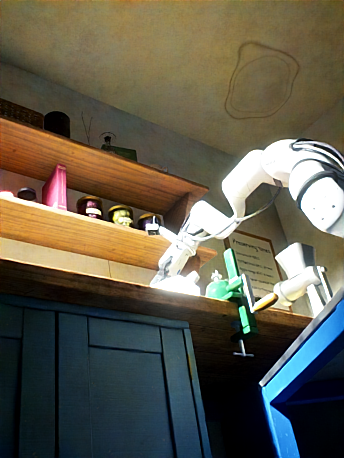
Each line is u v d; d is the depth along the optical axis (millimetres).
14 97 2033
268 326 1210
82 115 2228
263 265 2378
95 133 2212
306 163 1077
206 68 2294
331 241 2413
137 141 2364
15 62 2127
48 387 835
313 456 1390
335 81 2472
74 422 827
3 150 1705
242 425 1638
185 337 1077
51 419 808
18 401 799
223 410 1728
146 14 2025
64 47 2099
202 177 2521
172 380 992
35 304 907
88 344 927
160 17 2045
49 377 845
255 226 2557
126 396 920
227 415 1707
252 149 2811
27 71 2172
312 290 1384
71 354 893
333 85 2492
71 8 1959
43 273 890
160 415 940
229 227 1472
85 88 2293
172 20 2064
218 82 2373
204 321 1127
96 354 932
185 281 1397
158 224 1621
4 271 847
